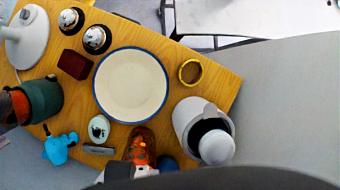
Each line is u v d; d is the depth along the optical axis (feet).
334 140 0.505
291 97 0.934
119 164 0.520
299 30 4.631
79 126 1.304
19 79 1.128
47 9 1.067
